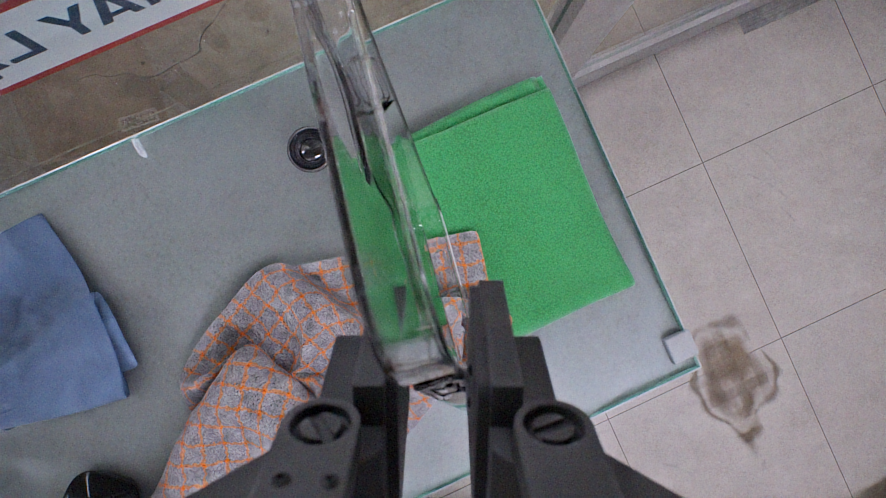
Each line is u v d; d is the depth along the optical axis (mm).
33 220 534
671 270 1631
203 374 525
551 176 549
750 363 1636
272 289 530
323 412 99
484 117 545
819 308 1646
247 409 499
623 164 1627
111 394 526
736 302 1637
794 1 1648
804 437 1642
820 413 1644
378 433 101
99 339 522
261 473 85
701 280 1634
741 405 1634
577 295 542
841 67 1653
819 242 1647
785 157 1645
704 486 1630
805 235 1646
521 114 547
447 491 1603
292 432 95
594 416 569
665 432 1627
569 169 548
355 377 101
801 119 1648
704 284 1634
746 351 1636
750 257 1639
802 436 1641
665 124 1633
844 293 1649
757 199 1641
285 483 83
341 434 95
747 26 1642
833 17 1653
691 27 1494
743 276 1638
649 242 1629
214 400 505
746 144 1641
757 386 1636
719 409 1633
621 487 91
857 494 1646
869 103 1655
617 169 1627
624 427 1623
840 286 1649
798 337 1643
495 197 547
